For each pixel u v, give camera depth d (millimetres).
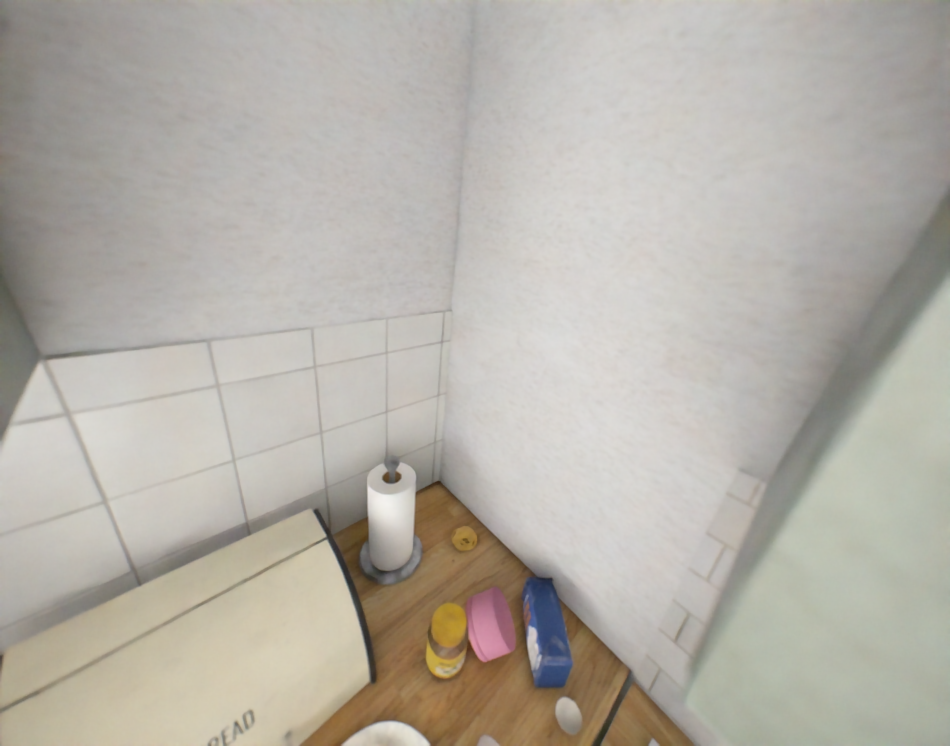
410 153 644
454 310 841
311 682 522
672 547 549
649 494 560
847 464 144
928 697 143
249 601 533
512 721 574
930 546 134
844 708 163
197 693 458
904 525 137
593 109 508
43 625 532
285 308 595
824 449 163
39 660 452
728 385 450
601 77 493
